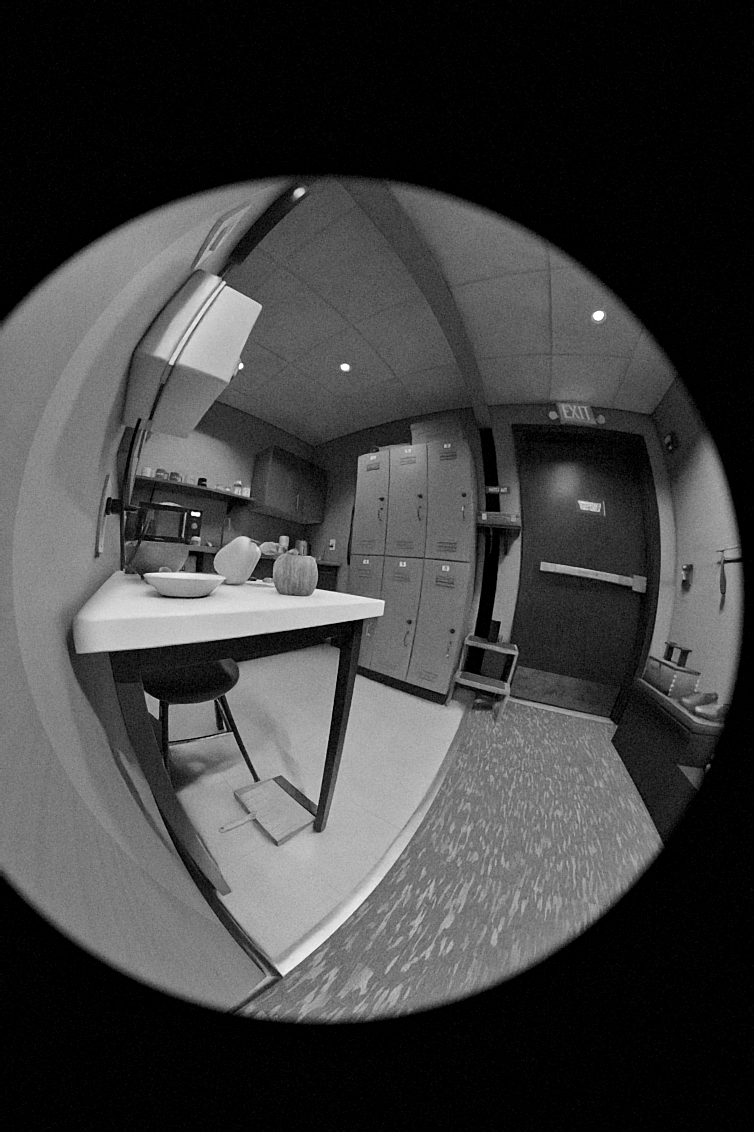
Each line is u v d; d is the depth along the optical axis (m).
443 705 1.327
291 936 0.145
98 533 0.222
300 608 0.266
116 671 0.144
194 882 0.193
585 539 0.916
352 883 0.307
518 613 1.277
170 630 0.161
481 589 1.489
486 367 0.827
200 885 0.191
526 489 1.153
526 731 0.900
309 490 2.317
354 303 0.609
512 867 0.222
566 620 1.060
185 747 0.769
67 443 0.060
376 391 1.462
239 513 2.111
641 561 0.564
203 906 0.118
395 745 0.959
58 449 0.052
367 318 0.718
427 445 1.283
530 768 0.617
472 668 1.528
